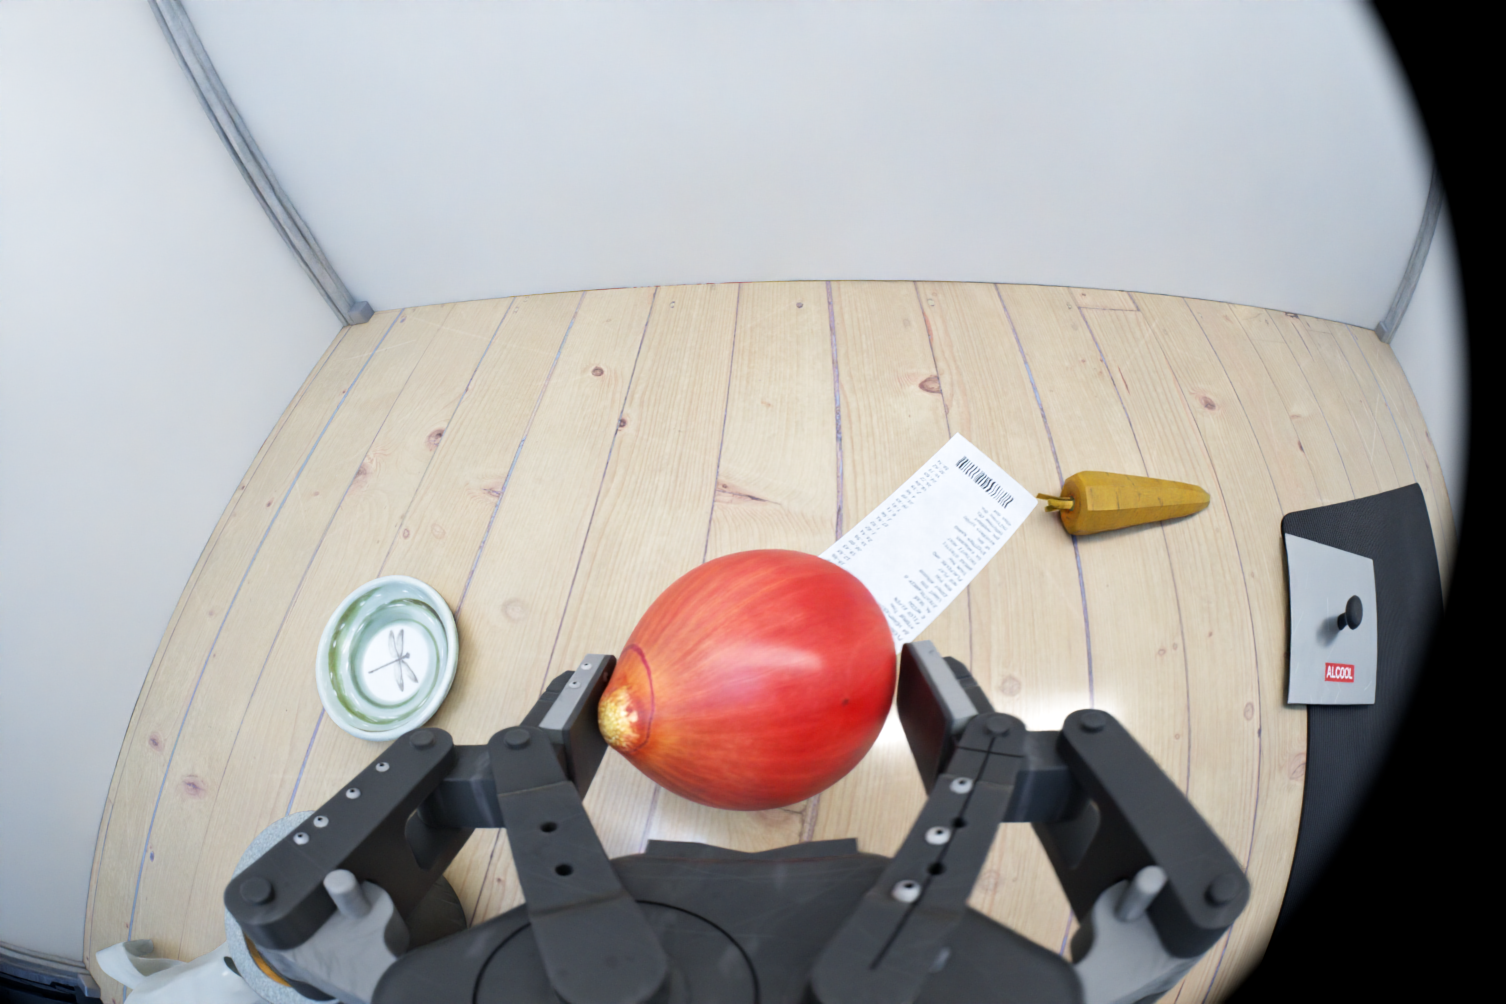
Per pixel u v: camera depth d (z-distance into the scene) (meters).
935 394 0.282
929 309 0.327
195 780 0.217
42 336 0.222
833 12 0.225
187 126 0.318
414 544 0.313
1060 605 0.180
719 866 0.052
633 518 0.287
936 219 0.305
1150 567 0.167
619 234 0.389
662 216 0.368
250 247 0.407
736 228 0.360
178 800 0.206
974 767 0.056
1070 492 0.197
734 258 0.381
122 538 0.286
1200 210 0.199
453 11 0.270
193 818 0.197
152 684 0.276
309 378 0.482
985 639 0.187
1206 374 0.210
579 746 0.095
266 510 0.371
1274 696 0.076
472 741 0.221
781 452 0.289
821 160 0.301
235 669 0.275
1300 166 0.109
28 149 0.181
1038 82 0.207
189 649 0.293
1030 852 0.113
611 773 0.198
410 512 0.331
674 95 0.293
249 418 0.418
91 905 0.121
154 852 0.174
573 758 0.091
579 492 0.308
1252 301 0.213
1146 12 0.133
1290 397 0.158
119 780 0.215
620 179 0.351
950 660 0.097
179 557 0.336
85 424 0.261
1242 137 0.139
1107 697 0.141
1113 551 0.183
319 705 0.248
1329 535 0.090
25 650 0.180
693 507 0.281
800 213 0.336
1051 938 0.077
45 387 0.227
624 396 0.349
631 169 0.343
